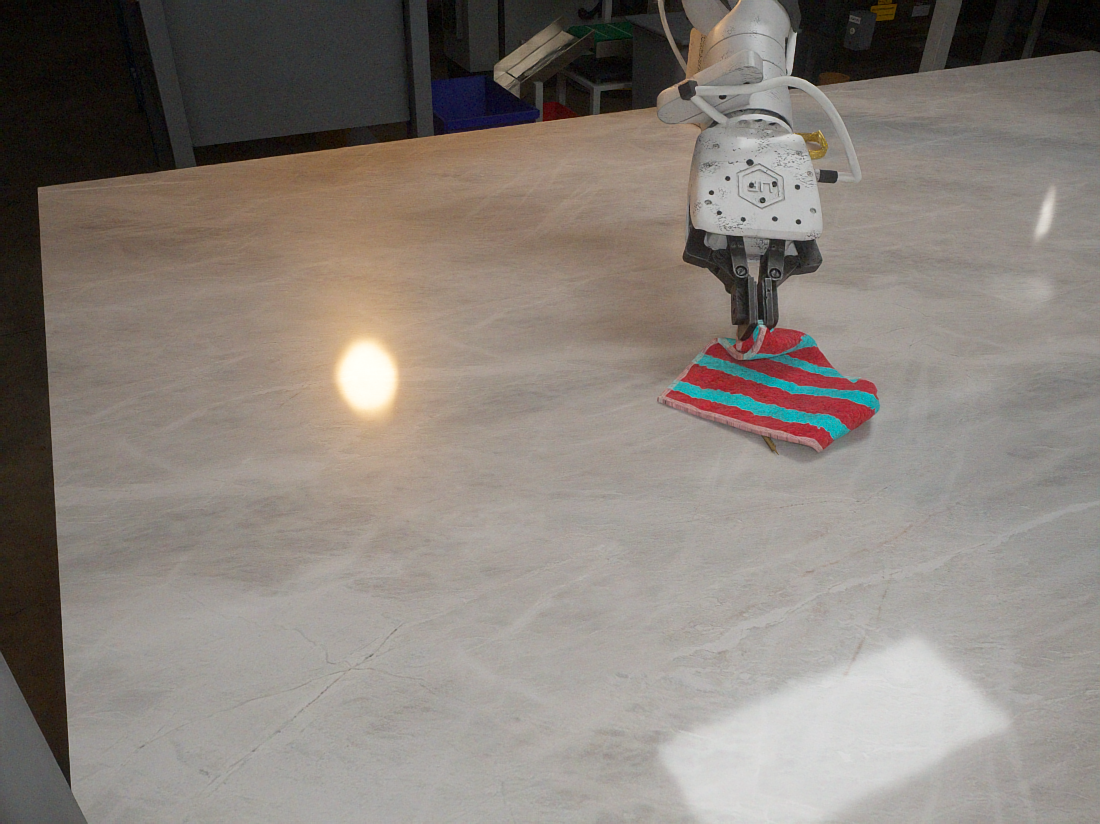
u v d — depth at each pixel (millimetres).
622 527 578
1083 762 446
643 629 509
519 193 1027
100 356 730
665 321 795
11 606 1501
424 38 2192
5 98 3716
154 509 582
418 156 1118
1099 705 474
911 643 505
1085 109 1337
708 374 711
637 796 426
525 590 532
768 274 692
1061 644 507
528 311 805
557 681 479
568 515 586
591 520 582
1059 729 461
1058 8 5537
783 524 583
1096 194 1062
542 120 3096
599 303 820
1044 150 1185
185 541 559
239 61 2084
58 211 960
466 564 548
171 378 706
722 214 691
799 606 526
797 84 698
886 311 819
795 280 865
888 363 746
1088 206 1031
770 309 679
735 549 563
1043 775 440
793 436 641
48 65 4125
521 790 428
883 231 963
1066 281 875
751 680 482
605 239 932
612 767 439
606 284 850
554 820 416
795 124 1251
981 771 441
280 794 423
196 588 528
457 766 437
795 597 532
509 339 765
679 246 922
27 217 2764
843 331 787
